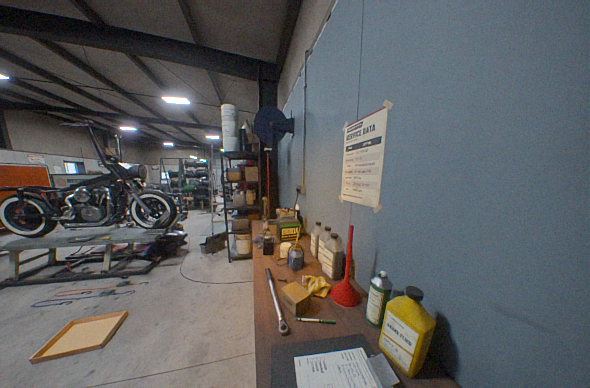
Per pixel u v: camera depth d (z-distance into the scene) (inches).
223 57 96.82
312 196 51.64
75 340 46.46
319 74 42.18
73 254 93.05
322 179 43.75
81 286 71.39
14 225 70.79
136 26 83.87
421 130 17.30
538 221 9.71
